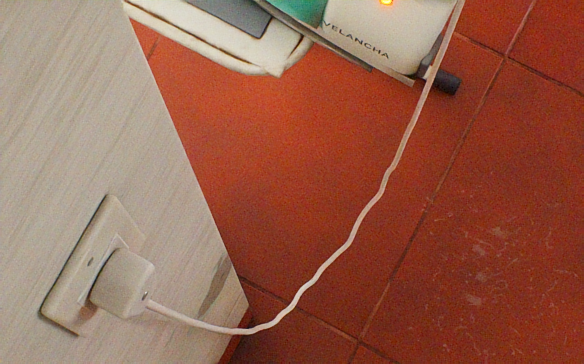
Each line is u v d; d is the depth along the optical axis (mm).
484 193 1704
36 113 517
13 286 602
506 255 1684
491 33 1754
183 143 1725
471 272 1680
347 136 1724
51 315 664
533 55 1746
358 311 1670
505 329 1663
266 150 1721
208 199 1707
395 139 1722
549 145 1717
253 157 1719
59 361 763
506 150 1716
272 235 1695
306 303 1674
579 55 1745
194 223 957
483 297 1672
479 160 1714
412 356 1656
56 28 493
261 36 861
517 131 1722
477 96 1734
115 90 603
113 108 614
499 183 1706
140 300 718
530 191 1703
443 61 1746
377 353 1659
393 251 1688
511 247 1687
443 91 1736
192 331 1216
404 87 1738
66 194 610
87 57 543
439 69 1721
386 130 1725
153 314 979
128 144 672
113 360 918
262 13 861
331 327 1667
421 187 1707
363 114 1730
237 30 862
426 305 1671
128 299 703
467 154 1716
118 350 917
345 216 1699
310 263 1685
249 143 1724
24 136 517
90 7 517
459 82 1713
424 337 1662
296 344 1662
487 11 1761
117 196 702
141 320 944
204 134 1727
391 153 1718
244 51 859
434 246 1688
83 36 526
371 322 1667
